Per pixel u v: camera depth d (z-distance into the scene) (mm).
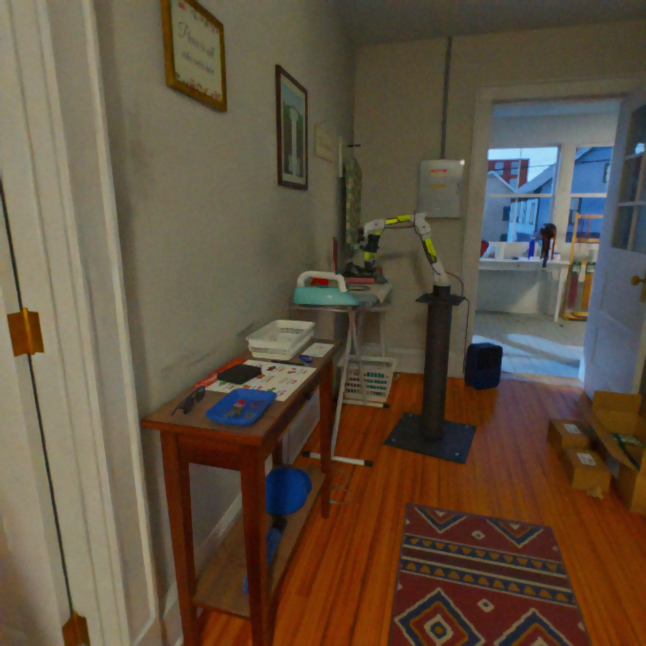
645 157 2466
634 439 2335
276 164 1831
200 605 1190
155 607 1147
